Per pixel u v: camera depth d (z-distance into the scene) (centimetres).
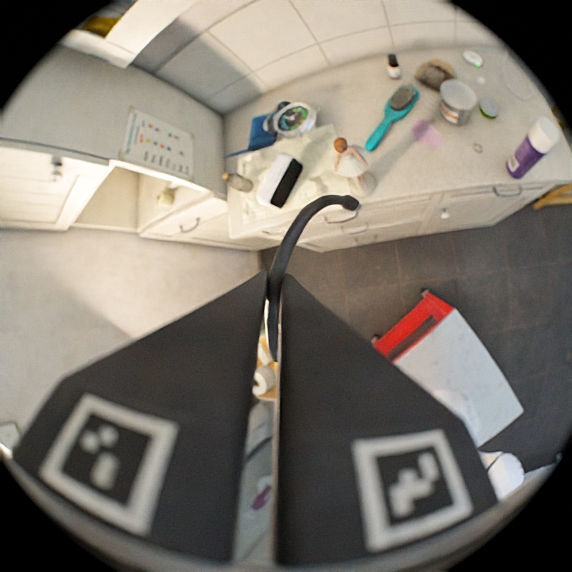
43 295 47.7
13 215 32.4
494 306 92.8
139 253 83.5
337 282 137.5
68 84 20.9
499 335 90.8
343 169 37.4
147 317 83.9
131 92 35.6
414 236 114.8
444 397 45.3
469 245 99.4
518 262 84.0
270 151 58.6
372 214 66.5
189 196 63.7
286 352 5.6
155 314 87.5
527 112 23.4
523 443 71.3
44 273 48.4
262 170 60.0
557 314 68.6
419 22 25.2
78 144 27.2
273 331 11.5
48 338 47.4
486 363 42.4
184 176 52.2
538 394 71.8
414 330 95.8
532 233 77.4
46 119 19.6
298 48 41.0
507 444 78.6
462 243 101.5
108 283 70.4
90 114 27.9
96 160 31.5
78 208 44.8
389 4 22.1
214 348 5.0
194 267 109.7
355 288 132.5
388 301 123.5
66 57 17.2
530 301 80.1
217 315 6.5
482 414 41.6
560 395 60.6
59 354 49.9
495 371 40.9
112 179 68.8
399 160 43.3
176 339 5.1
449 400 43.5
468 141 34.6
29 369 39.0
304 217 10.3
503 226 87.6
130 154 38.2
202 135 58.4
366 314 129.8
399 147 42.9
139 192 79.5
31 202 32.5
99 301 66.5
